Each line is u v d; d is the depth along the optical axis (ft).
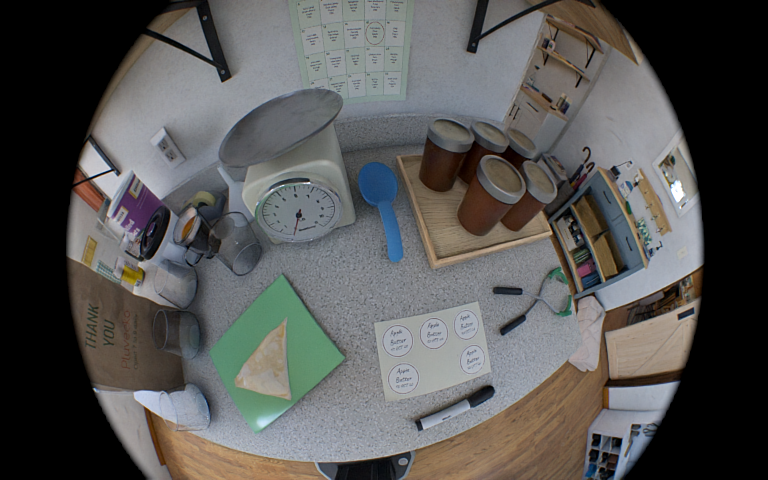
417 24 0.620
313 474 2.191
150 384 0.322
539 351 0.826
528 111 4.000
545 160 4.817
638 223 1.693
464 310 0.934
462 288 0.988
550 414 2.603
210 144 0.899
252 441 0.567
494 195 0.762
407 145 1.447
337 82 0.912
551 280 1.013
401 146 1.437
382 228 1.117
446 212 1.146
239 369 0.719
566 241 4.241
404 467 1.906
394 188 1.159
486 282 1.004
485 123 0.983
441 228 1.098
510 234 1.108
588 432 1.874
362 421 0.703
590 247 3.225
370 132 1.269
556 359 0.791
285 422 0.660
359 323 0.904
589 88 1.957
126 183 0.377
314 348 0.814
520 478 1.852
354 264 1.024
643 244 1.469
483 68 0.890
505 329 0.852
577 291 3.998
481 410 0.716
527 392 0.729
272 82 0.761
